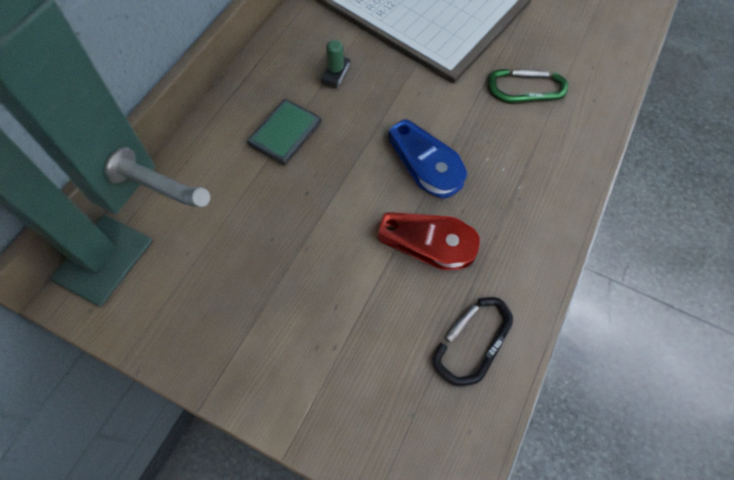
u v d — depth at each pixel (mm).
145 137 694
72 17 542
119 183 309
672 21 2131
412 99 787
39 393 760
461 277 665
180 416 1313
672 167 1817
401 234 663
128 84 657
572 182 734
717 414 1460
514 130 769
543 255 683
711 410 1464
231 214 692
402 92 792
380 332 630
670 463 1400
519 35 853
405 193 716
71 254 592
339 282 656
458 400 599
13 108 236
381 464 567
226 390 595
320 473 561
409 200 711
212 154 732
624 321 1568
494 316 644
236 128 752
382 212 702
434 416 591
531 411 598
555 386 1477
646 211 1737
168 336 619
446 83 803
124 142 298
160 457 1304
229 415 583
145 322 625
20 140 549
